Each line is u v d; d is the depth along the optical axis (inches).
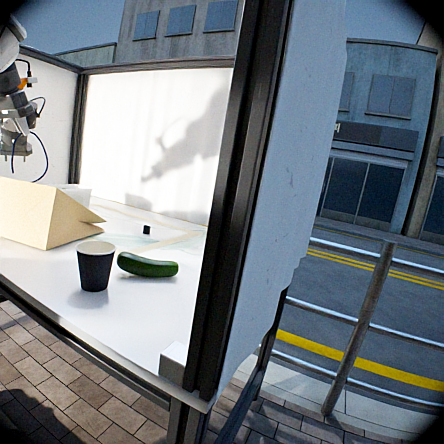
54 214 25.88
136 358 14.00
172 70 47.77
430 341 36.53
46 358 47.30
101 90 56.07
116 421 37.92
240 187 9.75
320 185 36.28
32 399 37.68
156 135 51.31
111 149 56.98
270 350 43.66
